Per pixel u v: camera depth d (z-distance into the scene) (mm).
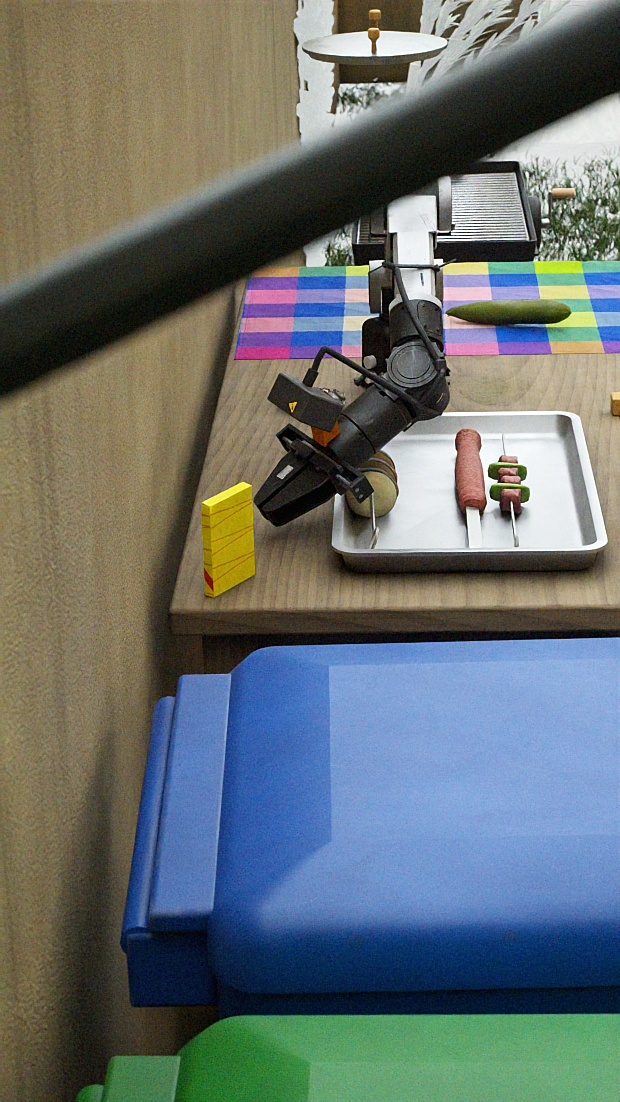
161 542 2414
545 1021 1455
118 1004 2018
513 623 2269
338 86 8986
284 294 3334
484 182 4187
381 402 2436
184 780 1807
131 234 389
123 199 2124
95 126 1938
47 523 1658
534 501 2520
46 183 1670
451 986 1599
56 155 1720
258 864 1647
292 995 1606
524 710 1848
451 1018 1462
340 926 1592
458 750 1785
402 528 2456
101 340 393
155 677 2342
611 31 369
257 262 387
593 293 3296
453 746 1792
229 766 1818
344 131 381
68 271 389
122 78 2126
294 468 2443
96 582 1912
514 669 1920
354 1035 1440
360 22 9064
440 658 1951
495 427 2717
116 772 2025
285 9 5054
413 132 376
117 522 2054
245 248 384
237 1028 1456
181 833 1728
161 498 2419
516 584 2313
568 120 377
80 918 1796
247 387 2935
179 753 1851
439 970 1594
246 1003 1612
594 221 6876
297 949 1588
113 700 2011
